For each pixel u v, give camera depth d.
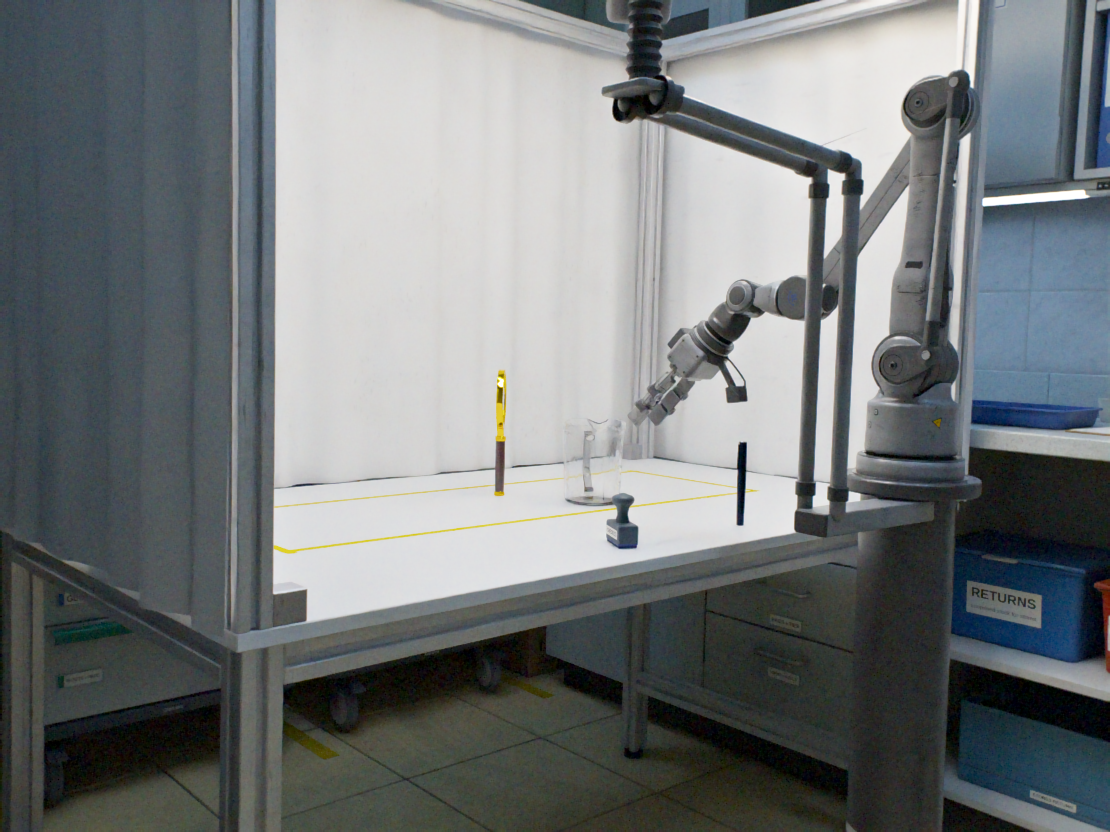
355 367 2.126
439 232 2.247
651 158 2.593
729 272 2.500
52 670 2.304
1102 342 2.529
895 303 1.321
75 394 1.356
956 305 2.028
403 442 2.218
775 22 2.327
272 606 1.093
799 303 1.420
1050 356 2.620
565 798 2.446
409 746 2.724
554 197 2.456
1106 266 2.519
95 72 1.274
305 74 2.024
